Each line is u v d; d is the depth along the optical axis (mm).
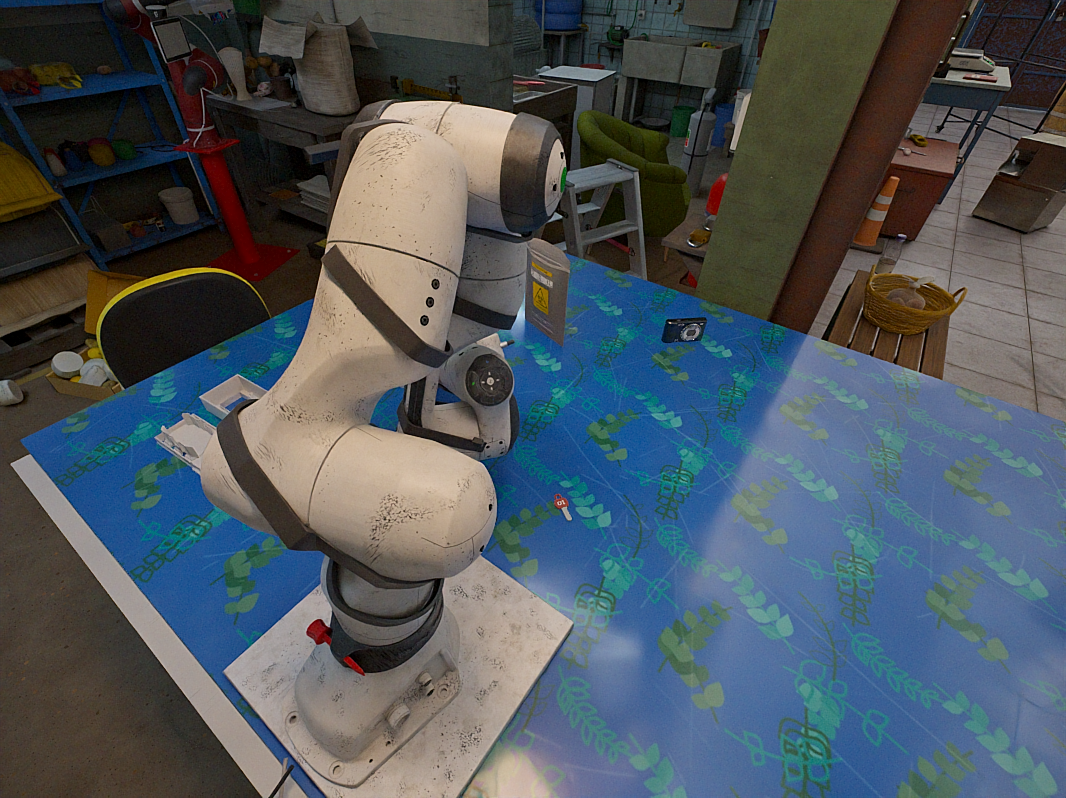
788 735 596
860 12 908
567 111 3256
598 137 2848
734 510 835
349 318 369
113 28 2955
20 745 1293
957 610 713
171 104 3006
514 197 449
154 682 1407
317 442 387
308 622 671
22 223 2278
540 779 561
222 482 394
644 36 5527
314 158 1121
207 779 1246
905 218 3529
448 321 419
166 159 3099
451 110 454
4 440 2076
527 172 437
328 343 373
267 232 3604
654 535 797
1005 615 708
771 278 1253
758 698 625
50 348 2443
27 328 2404
